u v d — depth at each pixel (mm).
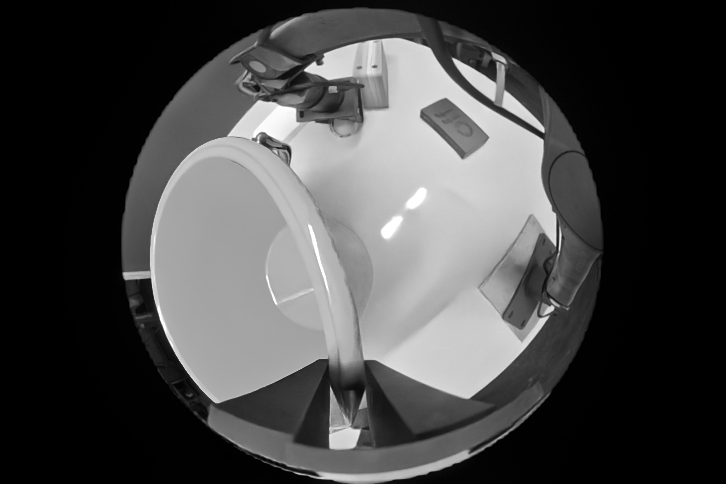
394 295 338
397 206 338
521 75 871
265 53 66
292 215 84
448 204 322
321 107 227
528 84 877
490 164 304
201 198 164
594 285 729
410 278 333
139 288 2682
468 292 314
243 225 271
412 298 332
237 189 185
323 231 82
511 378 1028
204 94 224
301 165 372
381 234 343
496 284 292
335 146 359
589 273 812
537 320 267
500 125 293
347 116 254
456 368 313
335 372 81
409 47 325
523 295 270
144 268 342
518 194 293
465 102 308
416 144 331
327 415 66
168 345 2101
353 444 354
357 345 80
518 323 270
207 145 97
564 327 905
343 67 360
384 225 342
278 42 54
